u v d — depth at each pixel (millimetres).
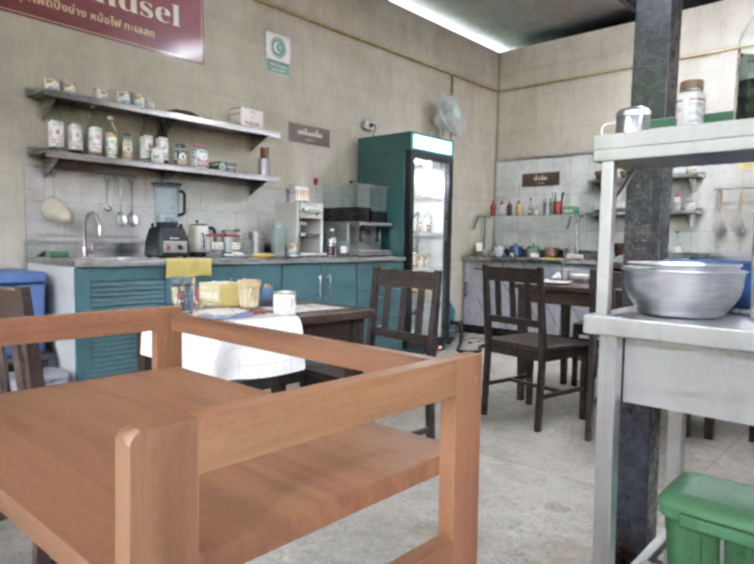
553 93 6658
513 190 7012
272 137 4706
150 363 2122
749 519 1404
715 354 1218
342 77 5227
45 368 3038
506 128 7050
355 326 2243
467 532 617
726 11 5560
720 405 1216
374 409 502
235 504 487
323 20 5030
